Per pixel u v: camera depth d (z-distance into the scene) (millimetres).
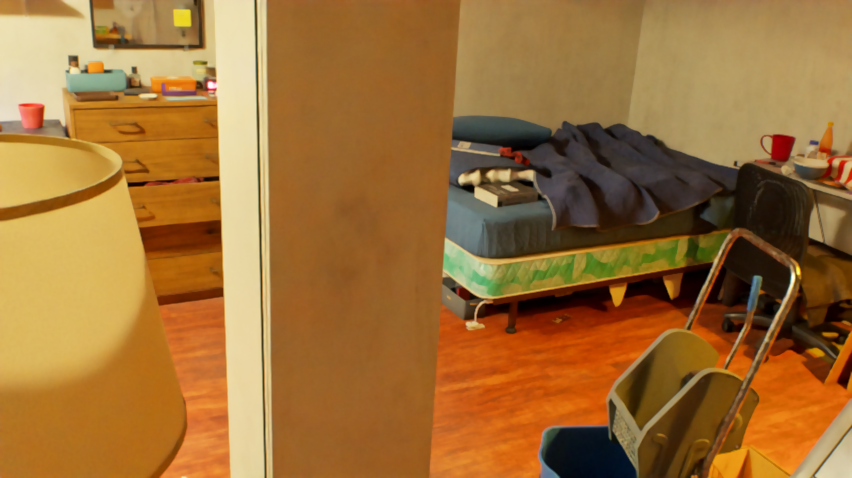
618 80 5132
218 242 3721
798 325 3618
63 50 3567
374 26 893
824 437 1537
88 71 3565
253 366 1052
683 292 4255
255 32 853
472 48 4550
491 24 4557
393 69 921
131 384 606
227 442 2711
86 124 3285
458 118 4240
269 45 844
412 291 1036
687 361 2092
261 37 855
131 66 3640
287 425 1011
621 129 4975
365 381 1047
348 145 925
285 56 856
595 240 3593
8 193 734
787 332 3593
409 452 1124
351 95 907
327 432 1045
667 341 2064
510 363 3373
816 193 4082
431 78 948
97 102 3299
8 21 3431
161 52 3765
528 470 2655
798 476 1526
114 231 593
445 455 2710
